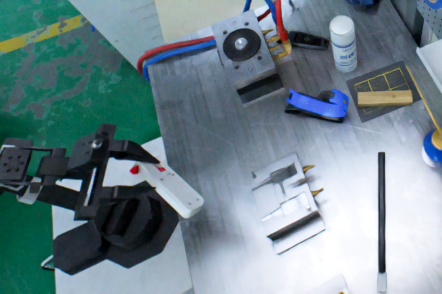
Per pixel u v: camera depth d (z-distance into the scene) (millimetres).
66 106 2059
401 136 1176
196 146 1159
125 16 1645
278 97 1238
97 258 1153
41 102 2070
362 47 1331
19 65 2181
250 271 998
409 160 1140
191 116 1206
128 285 1127
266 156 1145
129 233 1122
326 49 1319
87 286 1125
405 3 1325
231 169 1126
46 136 1977
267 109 1218
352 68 1271
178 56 1312
